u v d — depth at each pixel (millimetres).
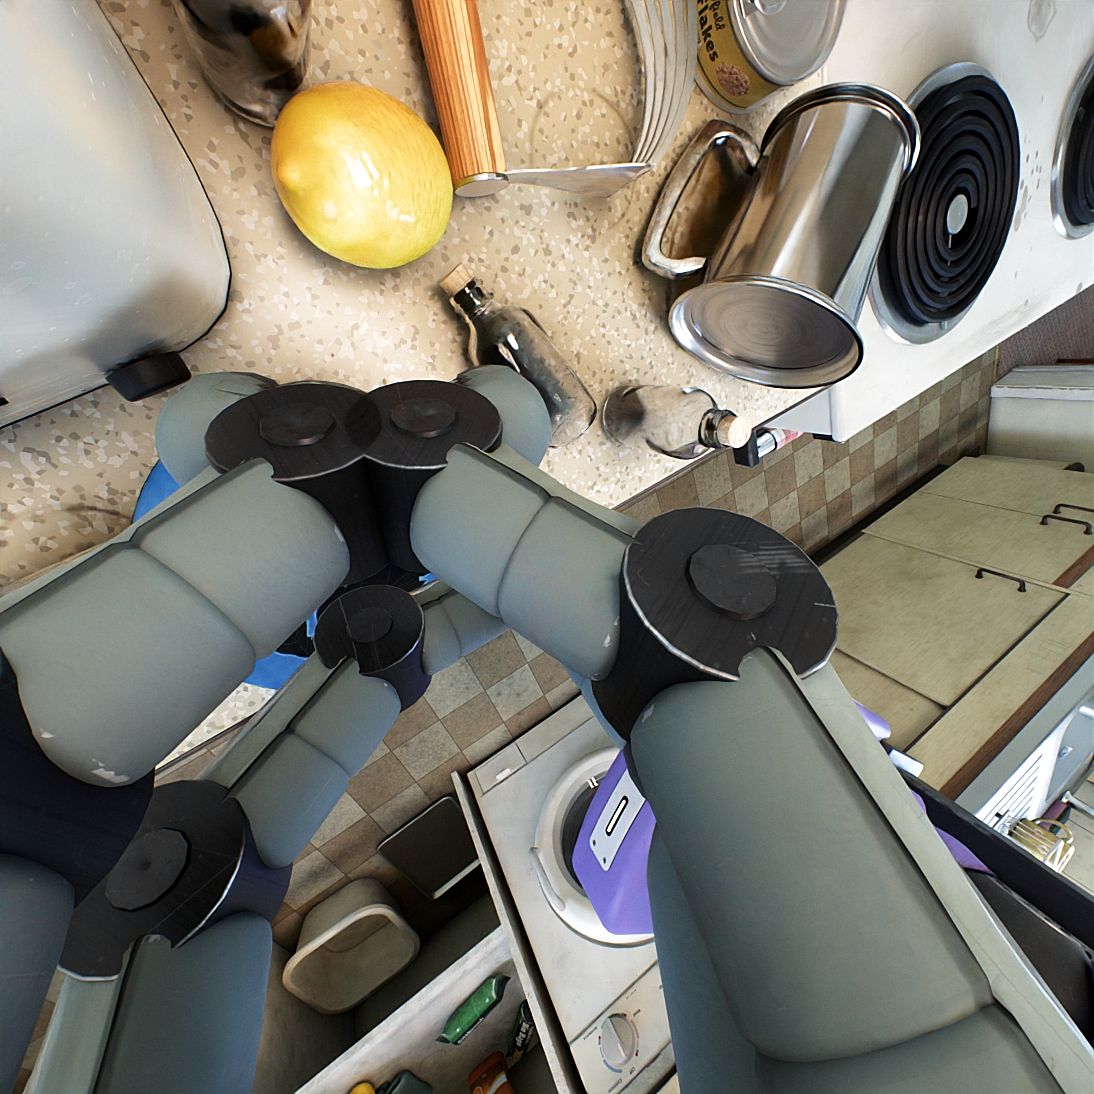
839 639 1528
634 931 419
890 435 1995
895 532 1858
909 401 1985
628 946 979
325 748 62
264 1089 1082
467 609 79
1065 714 1108
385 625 72
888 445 2010
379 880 1467
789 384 313
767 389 367
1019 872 429
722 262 253
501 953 1126
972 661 1324
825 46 263
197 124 186
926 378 480
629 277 288
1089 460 2085
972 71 375
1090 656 1226
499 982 1110
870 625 1535
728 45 245
